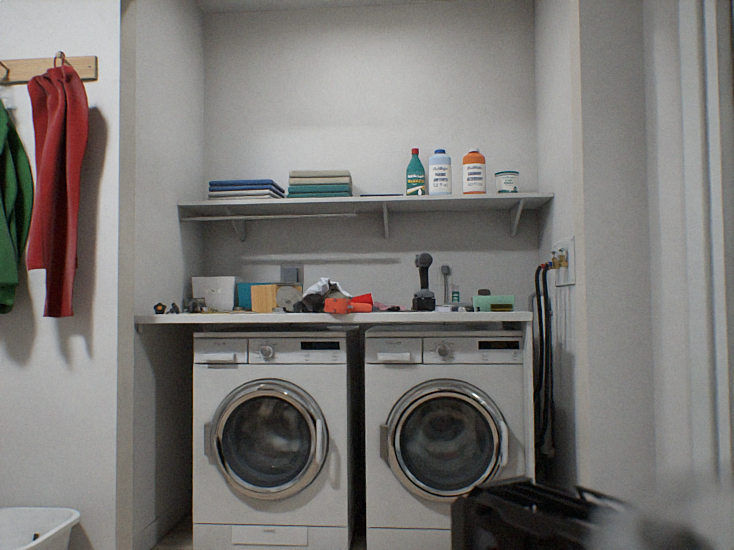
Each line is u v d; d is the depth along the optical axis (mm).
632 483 1884
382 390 2279
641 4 1944
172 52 2676
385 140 2979
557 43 2467
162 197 2550
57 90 1999
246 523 2303
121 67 2105
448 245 2931
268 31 3056
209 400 2335
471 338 2254
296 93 3029
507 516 1332
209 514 2317
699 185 1625
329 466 2284
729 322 1603
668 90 1754
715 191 1609
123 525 2078
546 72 2679
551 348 2649
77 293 2070
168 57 2631
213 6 3011
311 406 2261
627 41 1943
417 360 2268
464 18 2970
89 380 2053
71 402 2056
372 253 2961
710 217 1614
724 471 251
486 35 2957
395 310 2357
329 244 2982
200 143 3010
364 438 2927
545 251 2747
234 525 2305
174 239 2671
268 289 2401
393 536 2254
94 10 2108
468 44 2963
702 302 1611
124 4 2133
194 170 2924
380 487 2264
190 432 2830
